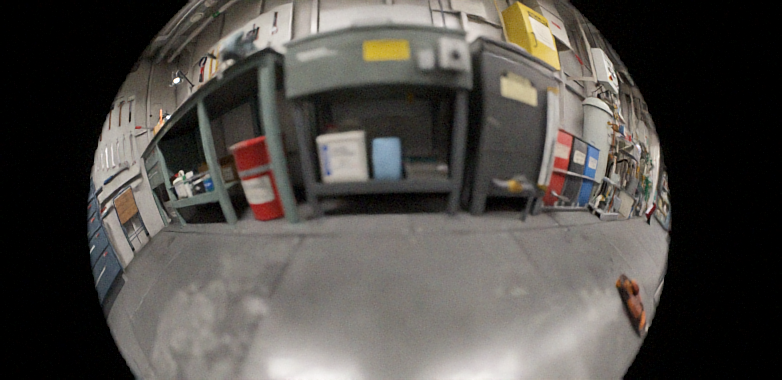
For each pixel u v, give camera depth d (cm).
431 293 48.7
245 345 31.5
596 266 37.7
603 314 19.0
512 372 22.7
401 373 29.3
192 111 59.4
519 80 45.8
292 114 110.7
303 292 50.6
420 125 114.2
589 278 35.1
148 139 54.8
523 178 60.4
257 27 53.6
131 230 47.4
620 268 27.0
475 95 60.7
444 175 77.8
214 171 69.5
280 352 32.3
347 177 82.2
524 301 39.3
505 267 53.1
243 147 67.5
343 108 103.6
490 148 65.7
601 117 42.4
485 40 38.7
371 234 77.0
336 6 58.4
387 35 41.8
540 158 64.2
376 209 97.1
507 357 26.7
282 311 43.7
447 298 46.4
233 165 92.0
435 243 69.1
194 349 23.2
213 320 35.3
